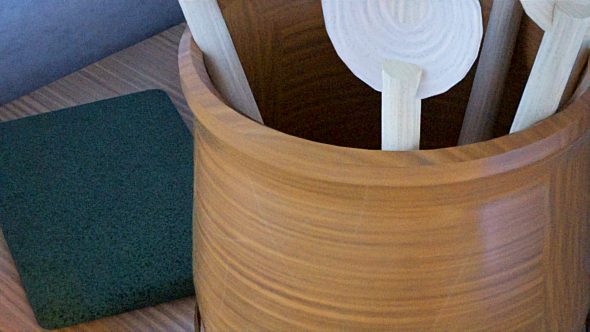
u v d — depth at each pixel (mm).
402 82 380
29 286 551
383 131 398
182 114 660
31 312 553
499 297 429
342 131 527
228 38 447
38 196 596
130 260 562
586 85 424
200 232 460
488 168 401
